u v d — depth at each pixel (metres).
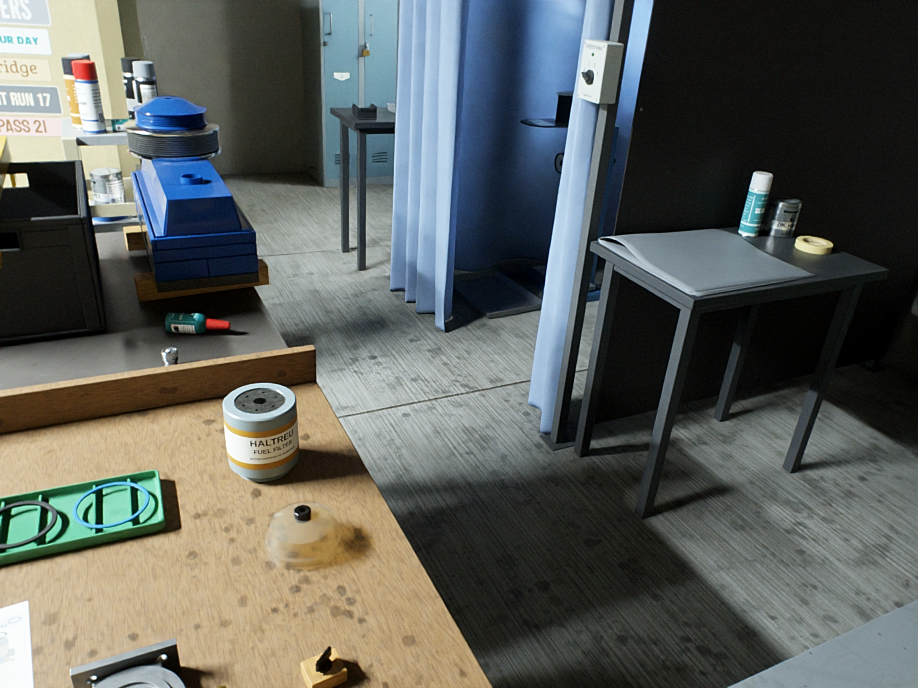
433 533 2.205
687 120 2.251
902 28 2.483
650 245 2.177
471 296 3.837
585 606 1.989
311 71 5.335
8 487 0.921
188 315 1.309
